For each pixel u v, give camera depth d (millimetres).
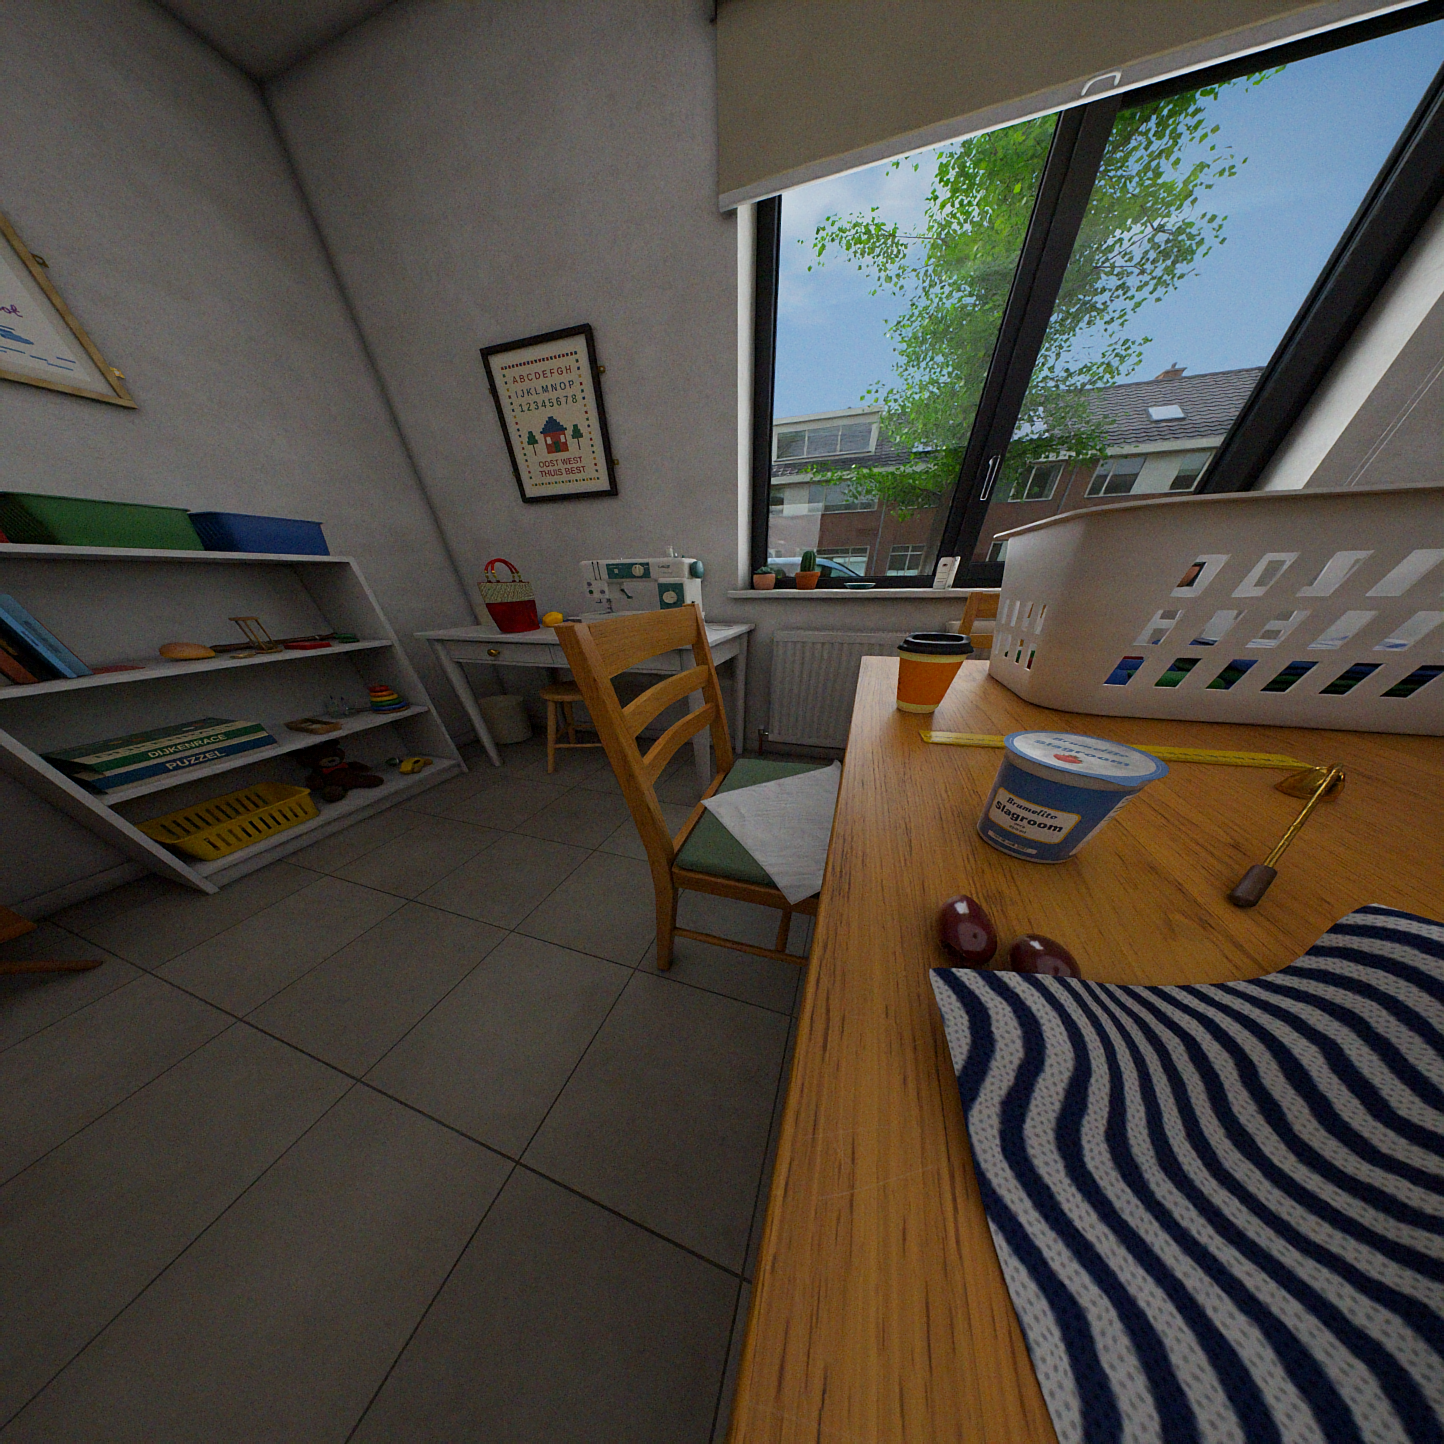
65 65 827
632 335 1128
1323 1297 91
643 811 525
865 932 189
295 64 1014
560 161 976
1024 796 215
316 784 1312
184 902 1017
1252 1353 85
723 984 789
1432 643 347
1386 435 852
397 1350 417
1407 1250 93
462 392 1348
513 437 1374
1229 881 217
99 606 964
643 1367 406
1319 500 305
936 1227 103
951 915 176
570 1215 504
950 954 170
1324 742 390
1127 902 204
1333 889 210
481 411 1365
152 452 1006
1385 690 380
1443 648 348
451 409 1391
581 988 786
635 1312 437
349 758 1515
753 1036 699
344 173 1109
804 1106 127
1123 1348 86
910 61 757
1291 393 940
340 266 1241
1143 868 227
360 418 1378
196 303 1027
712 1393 393
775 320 1158
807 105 817
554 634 1285
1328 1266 95
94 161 872
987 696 555
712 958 844
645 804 515
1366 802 288
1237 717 431
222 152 1022
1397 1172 105
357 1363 411
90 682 823
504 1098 620
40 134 816
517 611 1321
